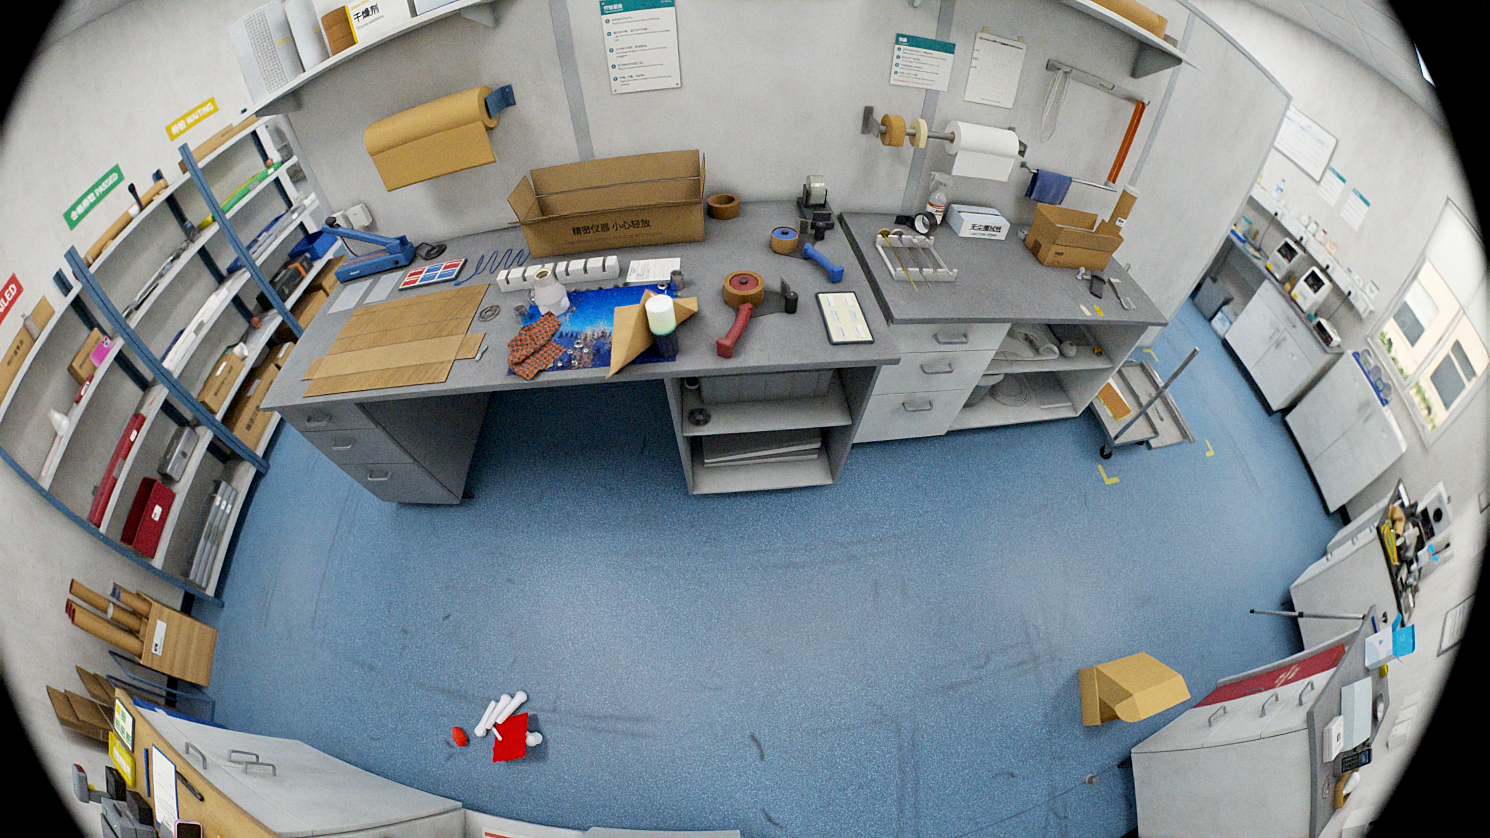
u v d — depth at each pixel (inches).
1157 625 45.69
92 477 23.95
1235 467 60.81
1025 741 40.21
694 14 36.82
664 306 34.61
